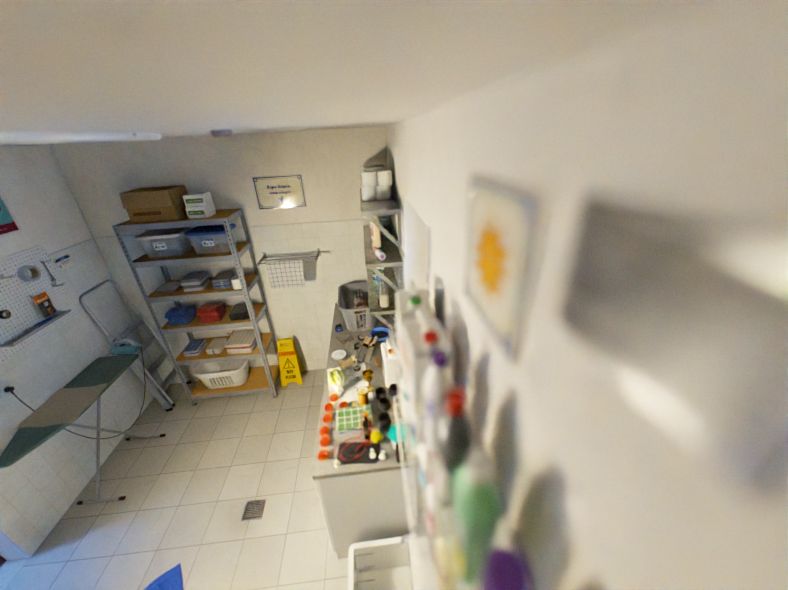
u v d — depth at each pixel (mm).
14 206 2267
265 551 2152
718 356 218
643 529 308
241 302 3351
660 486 285
